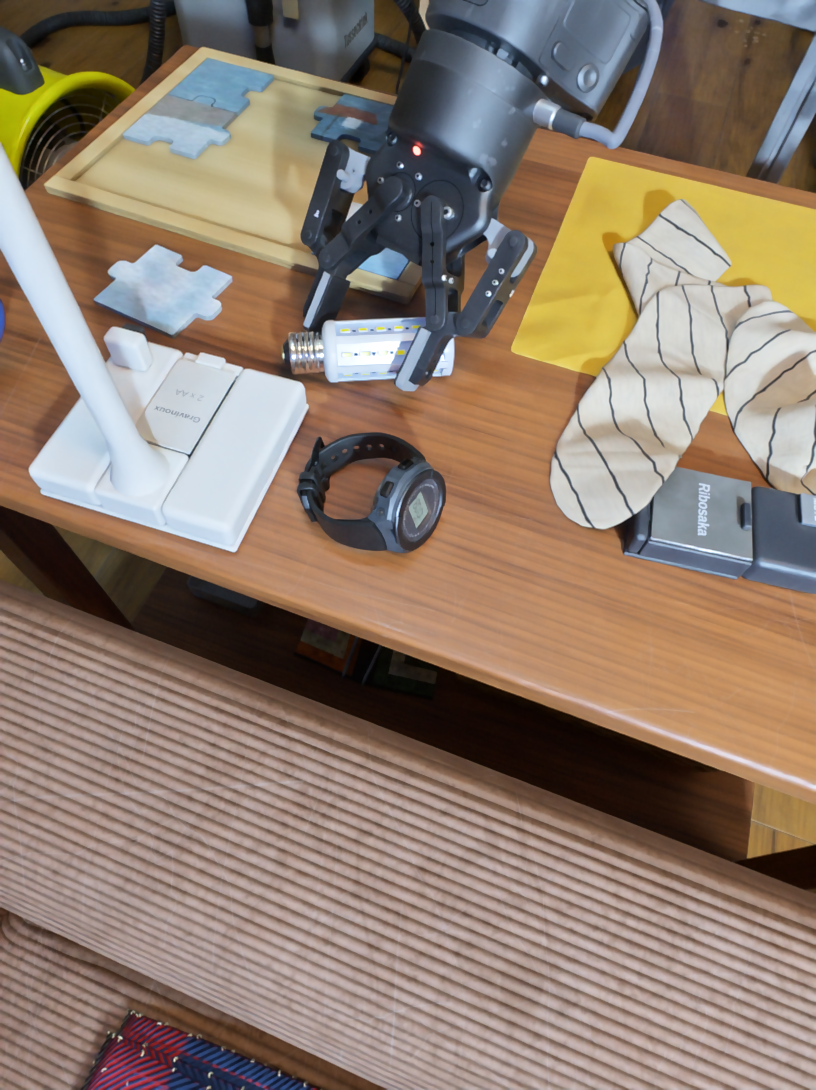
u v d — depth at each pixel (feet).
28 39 5.883
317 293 1.371
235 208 1.699
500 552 1.244
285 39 4.955
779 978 0.940
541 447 1.367
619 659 1.148
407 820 1.027
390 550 1.192
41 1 6.387
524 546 1.251
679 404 1.410
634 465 1.268
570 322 1.543
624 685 1.125
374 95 1.949
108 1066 1.216
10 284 1.554
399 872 0.992
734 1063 0.891
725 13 6.682
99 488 1.185
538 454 1.358
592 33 1.105
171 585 2.798
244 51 5.134
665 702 1.113
